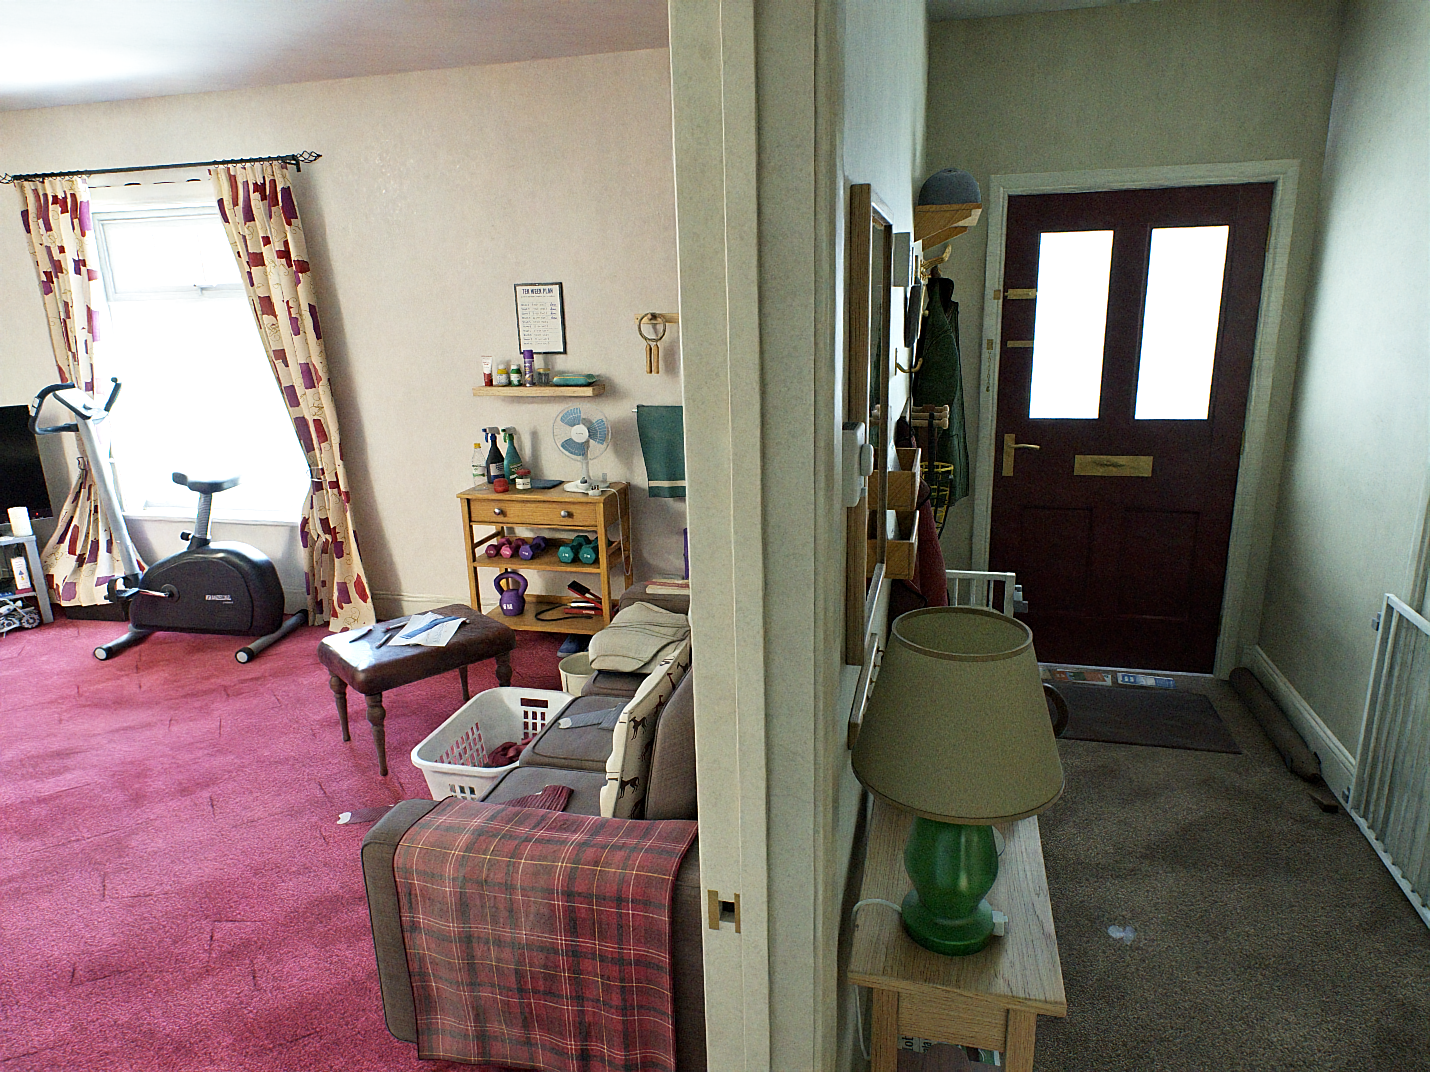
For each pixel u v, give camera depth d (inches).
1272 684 139.92
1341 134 124.52
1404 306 105.32
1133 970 88.20
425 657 127.62
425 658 127.56
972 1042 47.03
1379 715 103.99
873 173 53.72
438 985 74.01
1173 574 150.33
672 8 31.20
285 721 145.61
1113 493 148.86
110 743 139.82
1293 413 137.85
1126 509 149.09
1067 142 137.28
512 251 163.05
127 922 98.99
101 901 102.61
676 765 72.82
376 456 181.02
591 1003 70.72
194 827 116.68
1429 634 92.88
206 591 174.30
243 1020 85.00
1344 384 120.48
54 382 195.78
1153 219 137.21
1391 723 103.74
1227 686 149.02
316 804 121.27
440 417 175.27
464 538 164.34
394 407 177.15
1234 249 135.64
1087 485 149.52
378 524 185.08
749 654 36.11
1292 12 126.45
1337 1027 80.87
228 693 156.68
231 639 181.96
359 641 132.09
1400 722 99.20
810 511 34.46
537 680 158.59
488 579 182.12
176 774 130.02
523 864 69.39
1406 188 105.94
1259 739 131.65
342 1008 86.12
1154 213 136.97
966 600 159.44
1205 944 91.39
